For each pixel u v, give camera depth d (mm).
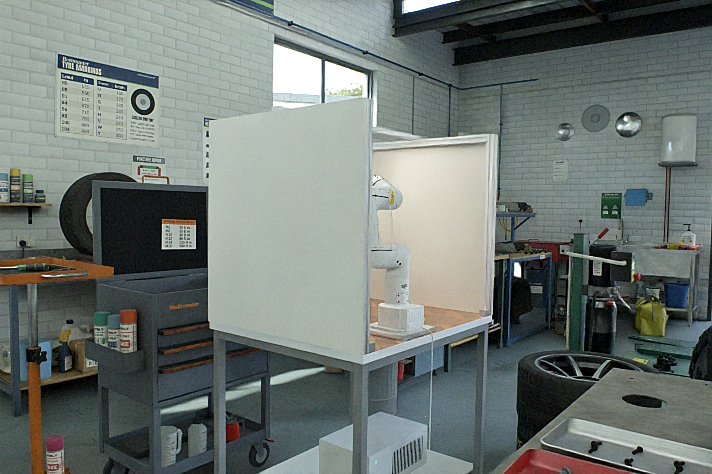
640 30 6963
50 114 3964
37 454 2053
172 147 4780
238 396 3755
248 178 1846
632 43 7176
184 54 4827
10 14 3714
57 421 3213
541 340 5594
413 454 2206
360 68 6906
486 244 2207
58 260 2310
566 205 7784
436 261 2388
